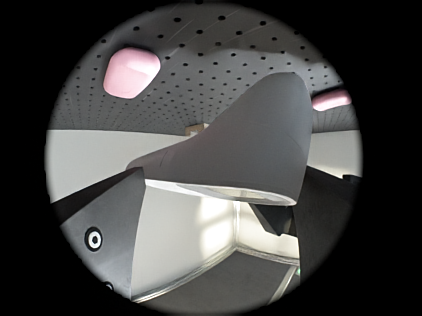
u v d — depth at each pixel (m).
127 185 0.054
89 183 0.355
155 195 0.529
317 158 0.552
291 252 0.604
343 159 0.446
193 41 0.106
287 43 0.093
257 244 0.773
